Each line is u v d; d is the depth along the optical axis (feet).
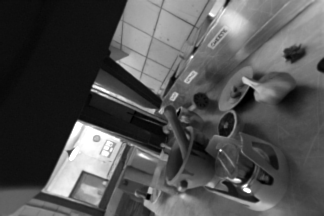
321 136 0.772
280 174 0.804
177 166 1.509
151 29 2.684
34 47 0.209
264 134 1.043
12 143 0.204
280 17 1.326
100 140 25.569
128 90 0.374
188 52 2.169
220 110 1.709
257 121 1.146
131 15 2.599
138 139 0.396
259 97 1.025
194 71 2.042
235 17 1.401
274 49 1.331
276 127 0.985
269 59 1.329
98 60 0.260
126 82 0.346
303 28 1.176
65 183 22.841
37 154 0.220
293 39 1.200
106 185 14.338
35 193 0.233
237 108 1.437
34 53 0.209
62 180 22.863
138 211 4.207
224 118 1.317
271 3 1.273
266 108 1.122
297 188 0.767
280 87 0.954
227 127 1.245
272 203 0.816
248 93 1.384
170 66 3.235
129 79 0.351
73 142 23.388
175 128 1.394
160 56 3.102
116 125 0.342
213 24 1.622
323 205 0.689
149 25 2.636
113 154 25.411
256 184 0.818
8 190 0.211
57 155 0.235
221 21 1.458
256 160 0.794
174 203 1.825
